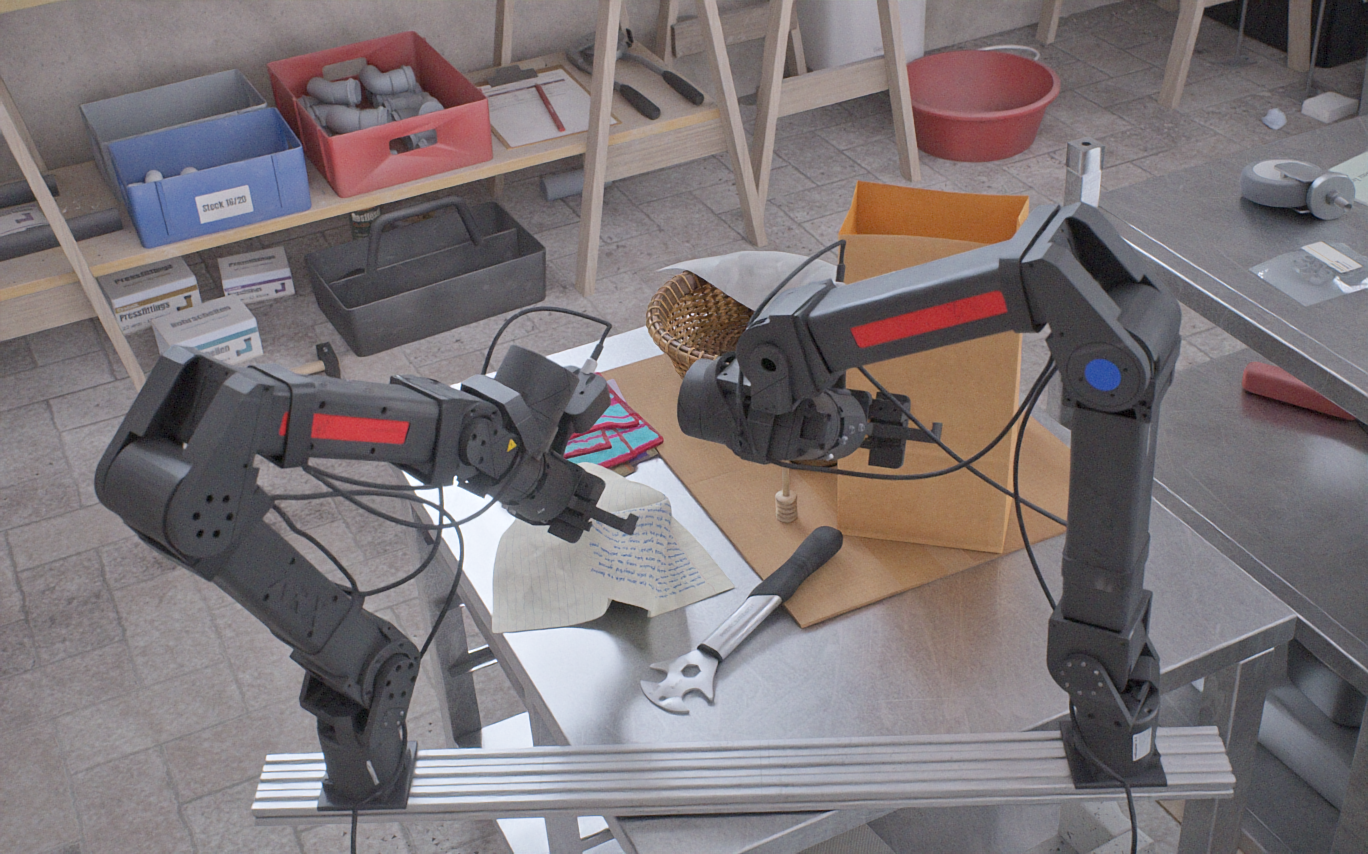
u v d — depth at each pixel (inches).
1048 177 139.68
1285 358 67.50
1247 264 72.47
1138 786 51.01
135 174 117.77
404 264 125.18
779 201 138.73
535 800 51.98
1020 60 147.81
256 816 52.66
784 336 48.11
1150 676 50.29
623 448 67.69
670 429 69.20
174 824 85.76
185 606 99.98
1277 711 81.73
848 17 146.49
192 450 41.75
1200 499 78.34
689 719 55.74
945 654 57.54
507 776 53.06
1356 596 72.24
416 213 123.24
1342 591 72.56
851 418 52.69
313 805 52.30
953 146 141.80
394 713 50.65
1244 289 70.77
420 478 49.83
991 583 60.41
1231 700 59.14
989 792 51.50
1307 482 78.96
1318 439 81.71
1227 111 148.26
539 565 61.46
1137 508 45.94
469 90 121.94
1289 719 80.11
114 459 42.87
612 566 58.05
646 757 53.22
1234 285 71.09
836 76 133.90
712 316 74.55
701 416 51.46
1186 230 75.22
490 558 63.34
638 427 68.98
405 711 51.03
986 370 57.34
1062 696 55.55
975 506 60.56
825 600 59.89
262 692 93.48
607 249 133.54
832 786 51.79
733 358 52.39
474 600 62.36
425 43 128.44
